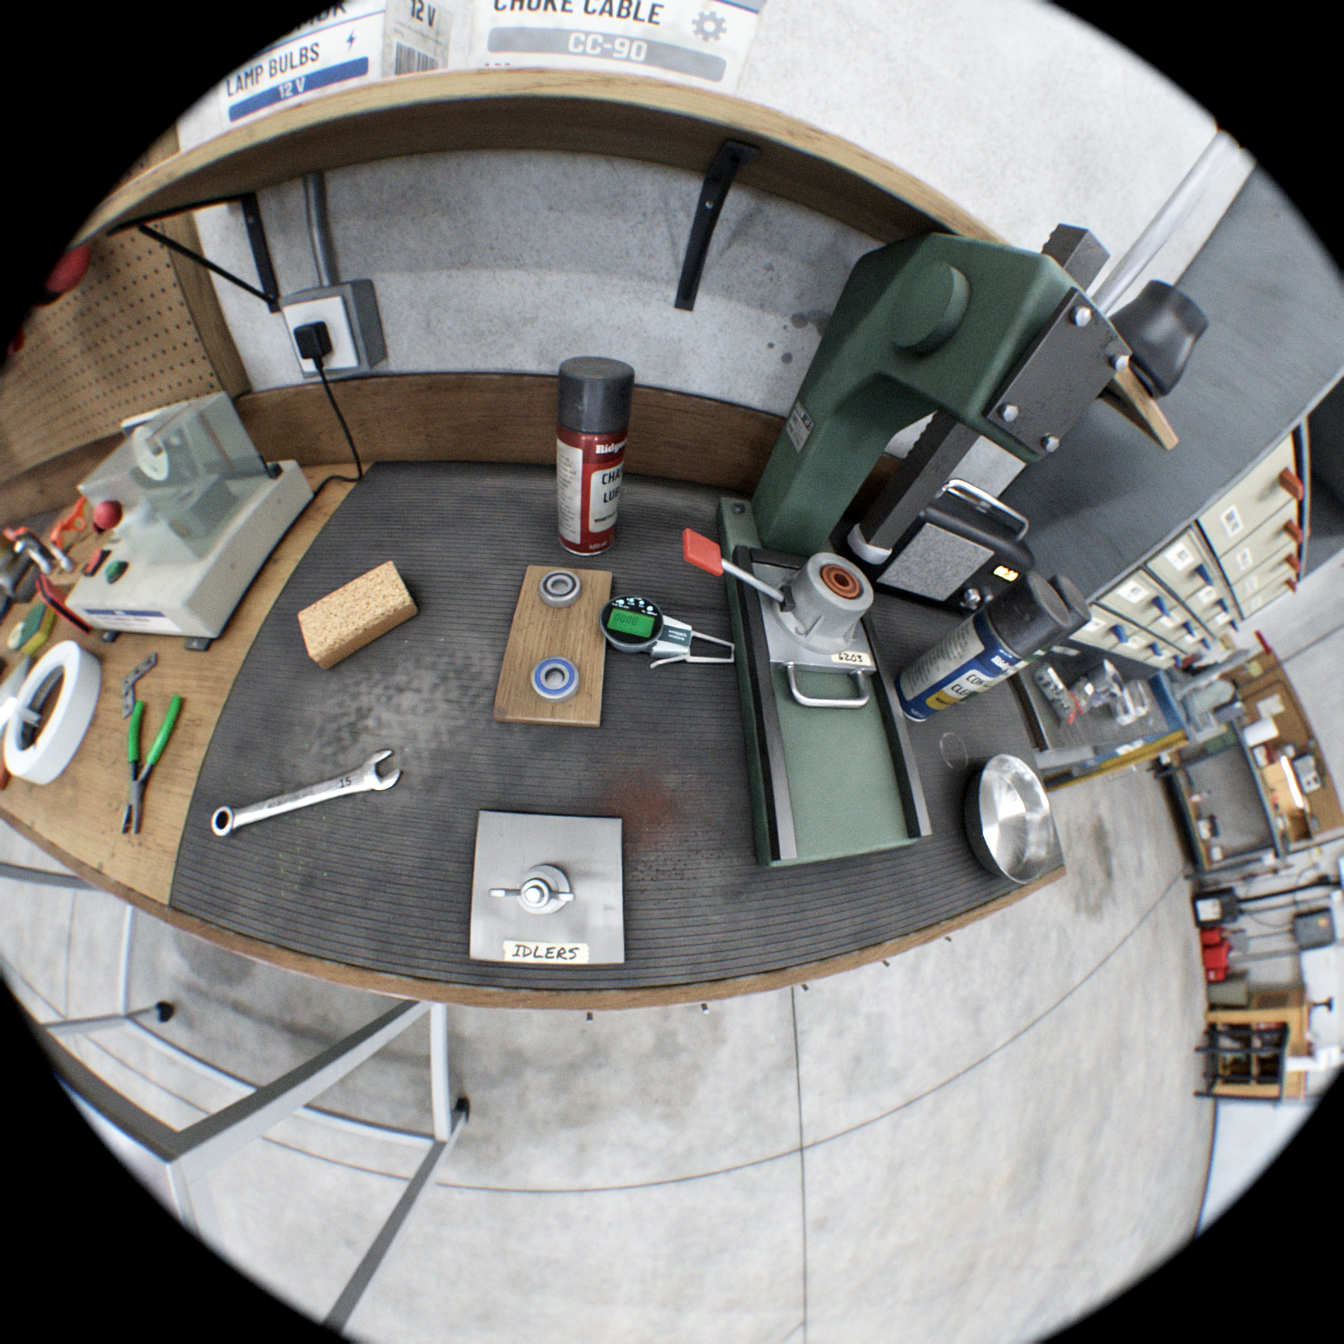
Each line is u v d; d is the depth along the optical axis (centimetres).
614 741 30.8
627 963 22.4
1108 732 52.8
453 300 27.3
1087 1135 58.2
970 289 12.2
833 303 31.4
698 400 40.6
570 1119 60.6
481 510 40.0
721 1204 51.2
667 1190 52.4
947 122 11.4
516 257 24.9
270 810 18.9
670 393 39.6
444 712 28.0
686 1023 82.5
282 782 20.7
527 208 20.6
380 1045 33.0
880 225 18.8
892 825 29.4
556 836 24.8
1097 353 9.5
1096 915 125.7
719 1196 52.8
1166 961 115.8
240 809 17.8
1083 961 110.8
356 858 20.4
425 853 22.4
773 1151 63.1
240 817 17.5
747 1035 83.3
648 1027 79.9
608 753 30.0
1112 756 97.4
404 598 28.9
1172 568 32.0
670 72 7.2
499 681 29.4
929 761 37.5
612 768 29.5
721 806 30.1
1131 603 40.1
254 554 26.1
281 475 27.5
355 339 24.5
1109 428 32.3
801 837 27.2
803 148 9.9
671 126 10.0
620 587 38.8
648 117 9.1
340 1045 26.7
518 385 36.1
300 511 32.1
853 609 31.2
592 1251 36.0
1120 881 140.6
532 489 43.8
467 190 17.5
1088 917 124.2
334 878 19.1
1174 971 112.3
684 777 30.7
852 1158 62.5
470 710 28.7
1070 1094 72.8
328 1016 55.4
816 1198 53.6
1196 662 137.5
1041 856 30.9
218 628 22.4
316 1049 48.7
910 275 16.0
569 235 23.9
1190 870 164.4
